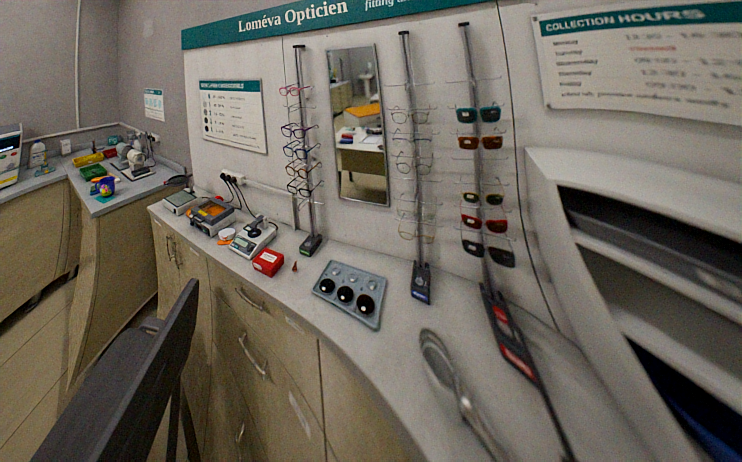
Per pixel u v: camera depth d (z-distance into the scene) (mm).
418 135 801
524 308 611
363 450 530
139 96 2276
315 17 1138
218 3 1631
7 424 1101
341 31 1080
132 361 823
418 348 549
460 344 554
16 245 1374
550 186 477
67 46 2259
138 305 1232
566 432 488
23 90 1862
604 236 443
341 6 1069
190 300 779
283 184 1176
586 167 499
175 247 1065
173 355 705
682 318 455
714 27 485
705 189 455
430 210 788
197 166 1597
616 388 499
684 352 421
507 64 723
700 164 493
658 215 496
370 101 964
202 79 1606
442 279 694
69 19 2315
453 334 568
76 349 1082
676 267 413
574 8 611
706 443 419
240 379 772
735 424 452
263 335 729
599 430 497
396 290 682
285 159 1183
